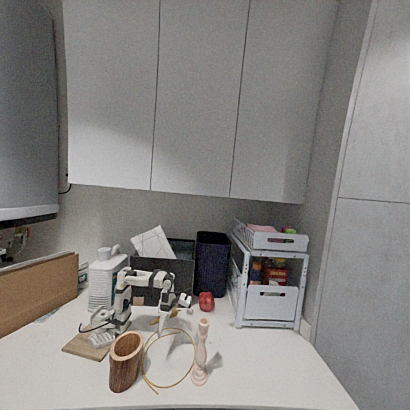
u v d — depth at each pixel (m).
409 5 0.554
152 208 1.045
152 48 0.653
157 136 0.686
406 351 0.680
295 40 0.680
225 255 0.825
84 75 0.649
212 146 0.702
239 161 0.715
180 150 0.697
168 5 0.643
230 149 0.708
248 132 0.705
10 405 0.417
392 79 0.573
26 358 0.518
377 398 0.693
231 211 1.076
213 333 0.641
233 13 0.658
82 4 0.628
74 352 0.527
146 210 1.044
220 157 0.709
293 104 0.704
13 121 0.707
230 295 0.839
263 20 0.667
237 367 0.528
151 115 0.676
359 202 0.610
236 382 0.490
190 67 0.667
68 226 1.027
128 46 0.648
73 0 0.626
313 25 0.679
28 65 0.754
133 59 0.653
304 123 0.715
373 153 0.595
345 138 0.584
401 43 0.564
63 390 0.449
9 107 0.693
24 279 0.600
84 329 0.602
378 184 0.607
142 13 0.641
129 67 0.655
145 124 0.679
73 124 0.663
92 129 0.669
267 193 0.735
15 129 0.715
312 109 0.711
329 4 0.676
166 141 0.690
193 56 0.664
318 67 0.696
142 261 0.728
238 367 0.529
